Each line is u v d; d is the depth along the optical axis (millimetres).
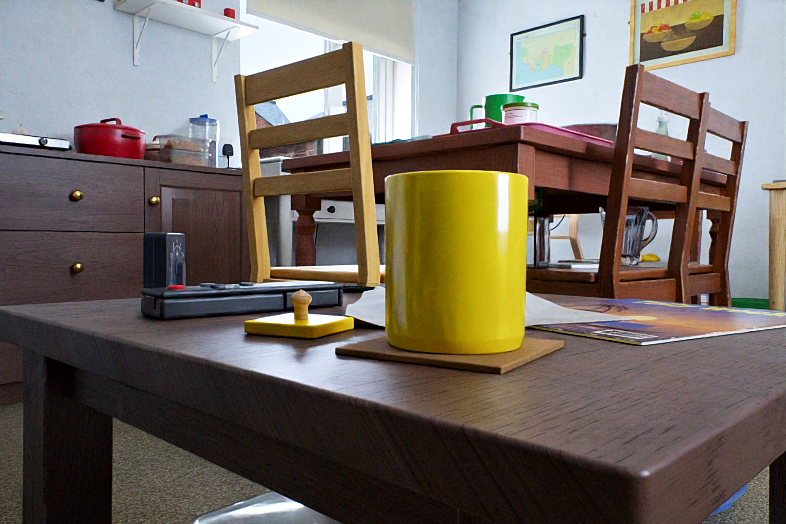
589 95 3566
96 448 600
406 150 1483
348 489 319
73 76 2505
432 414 233
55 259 2069
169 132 2789
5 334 576
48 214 2051
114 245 2201
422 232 335
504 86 3955
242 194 2561
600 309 586
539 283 1551
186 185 2386
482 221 331
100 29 2574
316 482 336
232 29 2817
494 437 209
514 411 238
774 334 455
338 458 263
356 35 3538
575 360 344
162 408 456
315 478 337
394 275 351
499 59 3978
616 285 1417
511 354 338
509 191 337
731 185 2021
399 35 3785
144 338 411
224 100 2978
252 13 3046
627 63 3415
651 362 341
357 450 255
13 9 2356
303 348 375
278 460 360
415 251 338
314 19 3324
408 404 247
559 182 1456
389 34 3724
